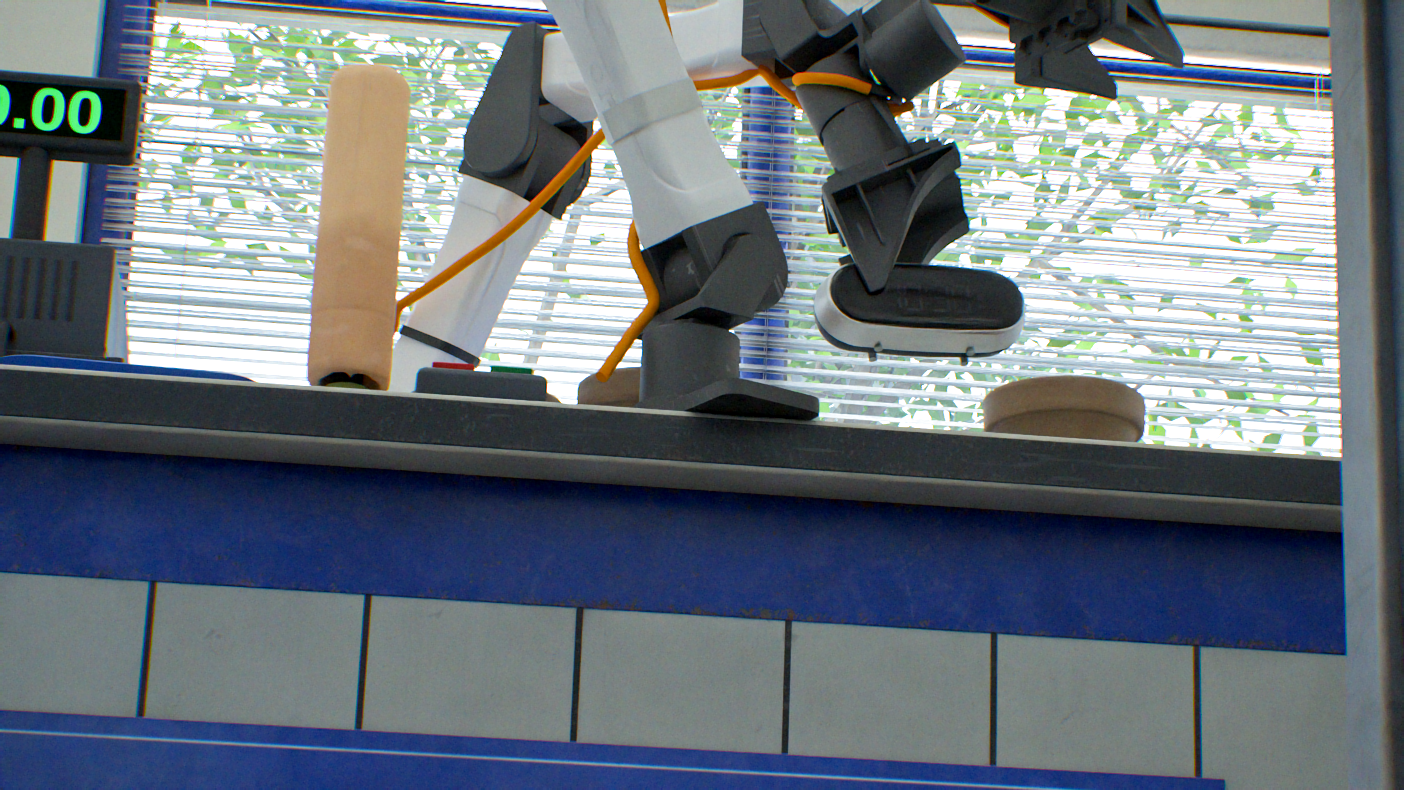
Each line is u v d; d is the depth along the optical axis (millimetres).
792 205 4472
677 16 2383
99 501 1887
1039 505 1947
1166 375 4407
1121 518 1967
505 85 2420
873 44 2280
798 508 1942
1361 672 295
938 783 1899
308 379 2098
